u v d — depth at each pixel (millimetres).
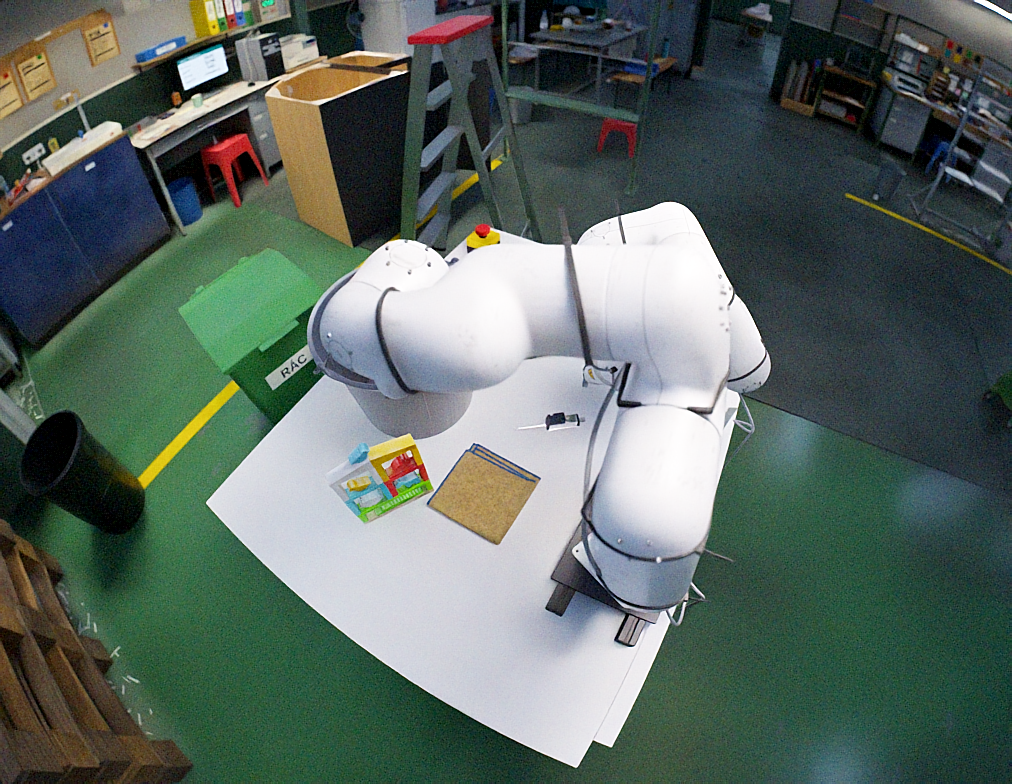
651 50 2290
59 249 1762
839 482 1443
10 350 1562
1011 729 493
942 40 3427
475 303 272
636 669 521
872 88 4077
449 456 789
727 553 1291
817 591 1147
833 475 1468
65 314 1894
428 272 351
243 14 2600
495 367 275
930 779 514
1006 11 2624
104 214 2002
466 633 562
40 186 1541
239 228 2646
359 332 295
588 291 267
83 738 386
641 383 306
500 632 566
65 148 1779
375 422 784
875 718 766
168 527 1233
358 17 3441
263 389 1217
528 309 285
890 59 3981
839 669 930
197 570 1143
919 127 3723
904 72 3992
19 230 1472
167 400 1647
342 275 2292
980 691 679
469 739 878
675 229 500
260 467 740
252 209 2818
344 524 679
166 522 1246
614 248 282
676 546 237
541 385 910
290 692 913
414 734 875
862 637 991
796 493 1430
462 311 269
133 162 2080
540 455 795
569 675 516
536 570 641
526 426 839
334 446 789
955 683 748
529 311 285
